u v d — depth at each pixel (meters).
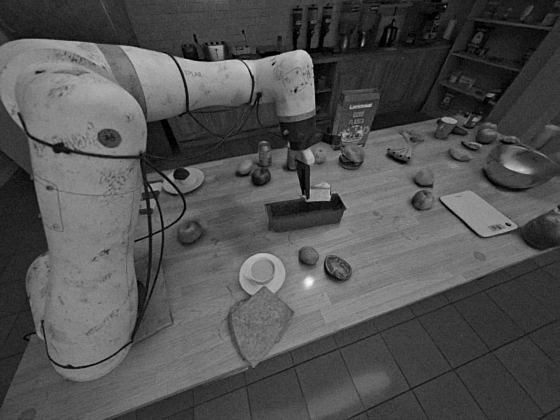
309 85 0.489
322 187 0.695
